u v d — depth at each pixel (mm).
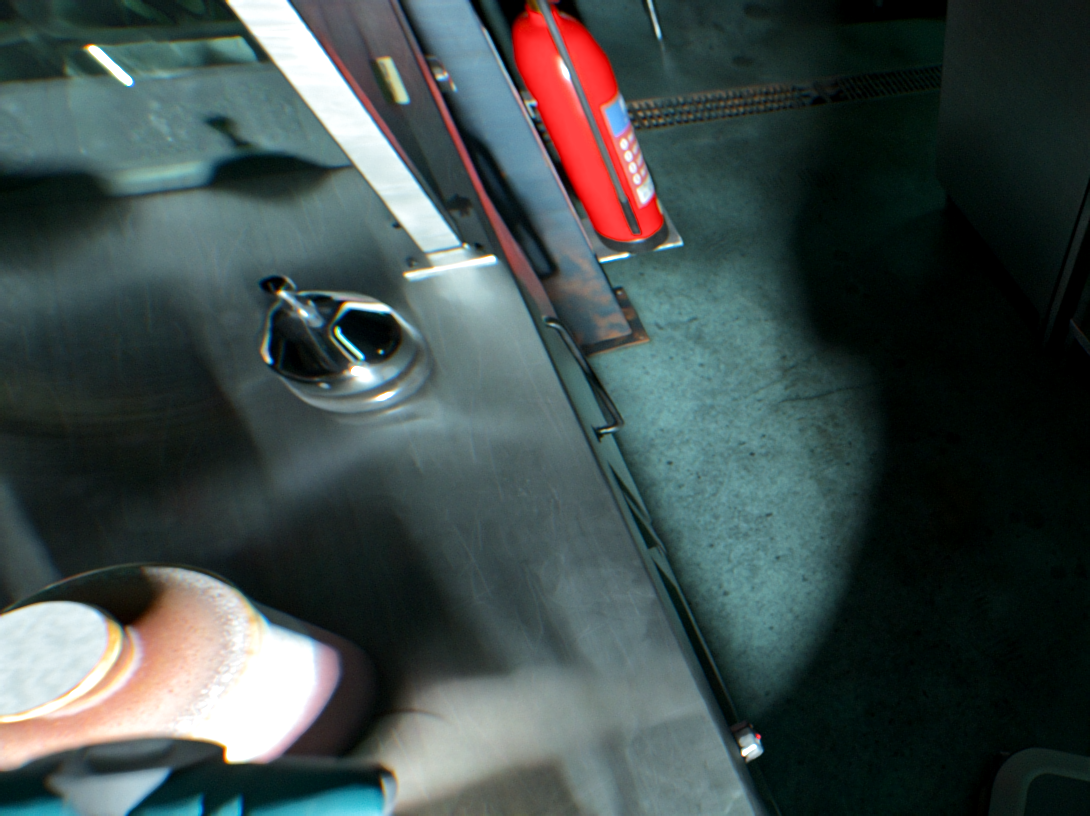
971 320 1787
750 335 1612
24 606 244
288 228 461
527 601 386
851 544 1422
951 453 1581
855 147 2004
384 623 365
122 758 59
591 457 433
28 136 481
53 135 451
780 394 1554
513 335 461
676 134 1868
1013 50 1364
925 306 1775
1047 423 1683
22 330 394
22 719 242
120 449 376
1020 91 1400
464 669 363
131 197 447
